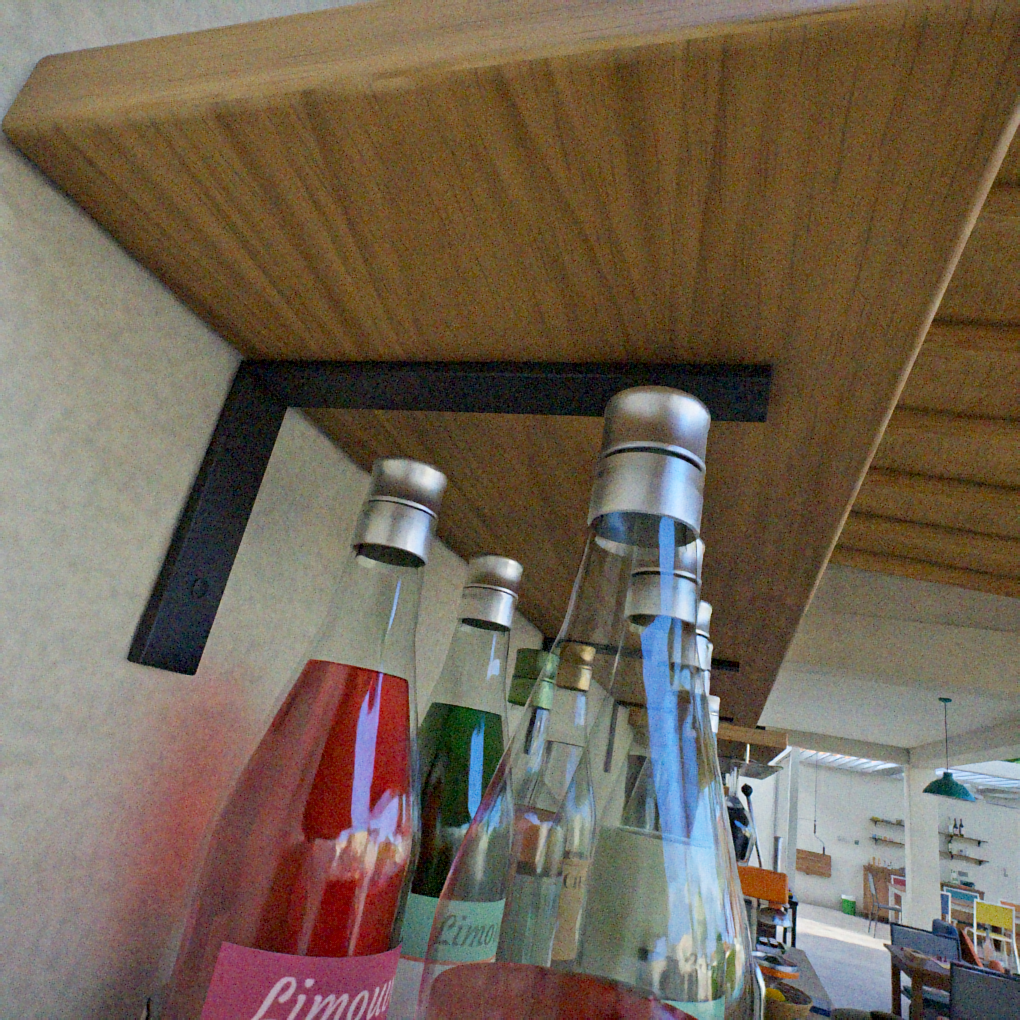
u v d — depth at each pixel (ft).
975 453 9.557
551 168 0.520
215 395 0.867
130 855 0.792
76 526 0.698
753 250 0.561
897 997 16.351
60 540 0.683
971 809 42.284
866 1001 21.535
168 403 0.797
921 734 24.548
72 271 0.675
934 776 28.551
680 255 0.581
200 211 0.638
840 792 44.353
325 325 0.784
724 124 0.460
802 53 0.408
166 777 0.834
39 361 0.650
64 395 0.676
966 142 0.442
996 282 6.737
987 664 12.783
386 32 0.494
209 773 0.903
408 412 0.955
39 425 0.654
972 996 13.603
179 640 0.804
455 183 0.551
